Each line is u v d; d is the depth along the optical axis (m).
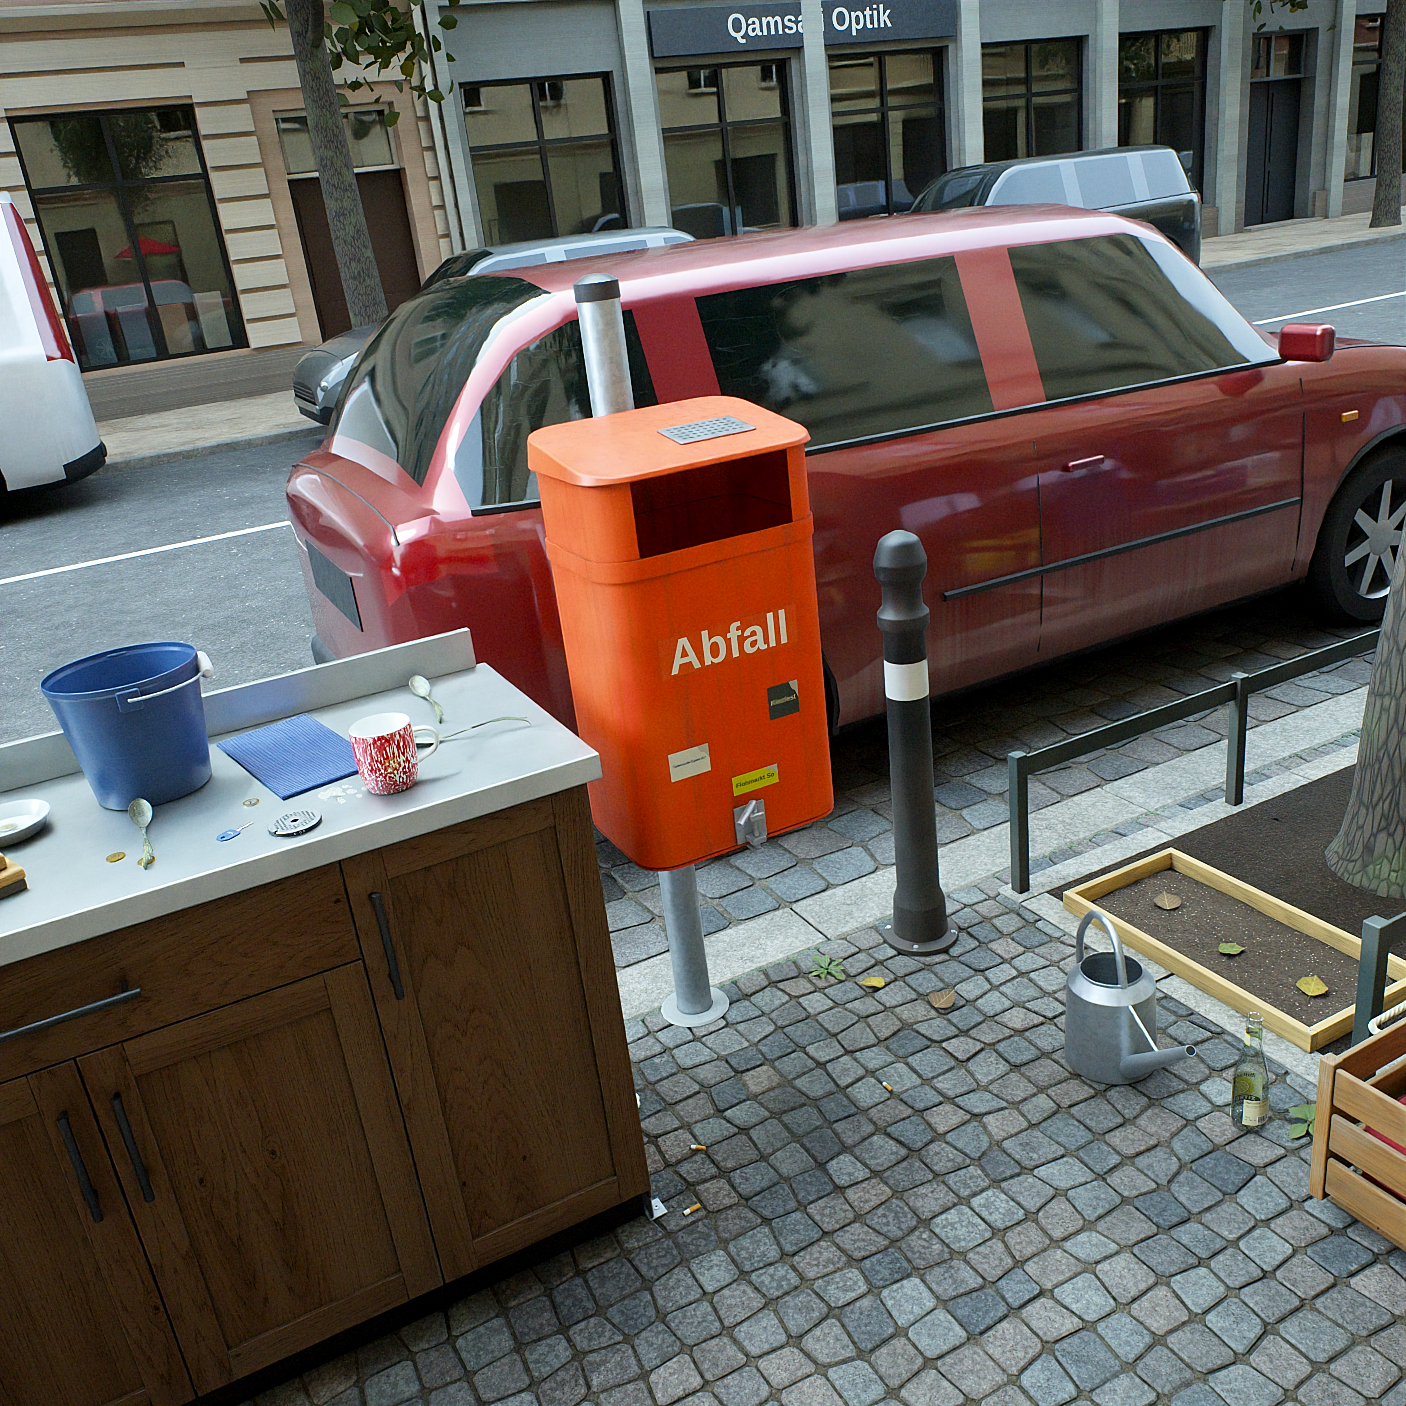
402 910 1.744
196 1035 1.652
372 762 1.706
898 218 3.701
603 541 1.950
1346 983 2.530
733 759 2.150
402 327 3.525
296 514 3.784
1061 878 3.029
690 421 2.134
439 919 1.774
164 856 1.635
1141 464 3.618
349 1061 1.765
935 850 2.768
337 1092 1.778
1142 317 3.638
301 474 3.763
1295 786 3.320
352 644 3.502
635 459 1.969
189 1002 1.634
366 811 1.692
